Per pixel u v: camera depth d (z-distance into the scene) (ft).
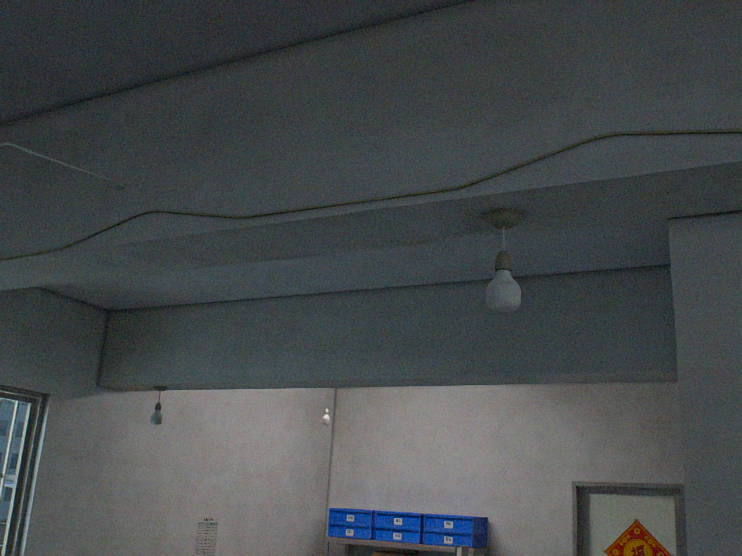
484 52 6.140
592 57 5.679
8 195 8.518
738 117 5.042
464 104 6.075
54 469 16.466
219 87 7.446
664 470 22.421
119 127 7.968
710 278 5.750
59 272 8.522
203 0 6.564
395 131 6.305
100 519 17.523
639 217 5.988
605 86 5.559
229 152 7.110
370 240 6.886
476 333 13.860
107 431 17.977
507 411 25.153
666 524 22.287
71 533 16.718
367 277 14.388
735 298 5.625
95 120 8.194
